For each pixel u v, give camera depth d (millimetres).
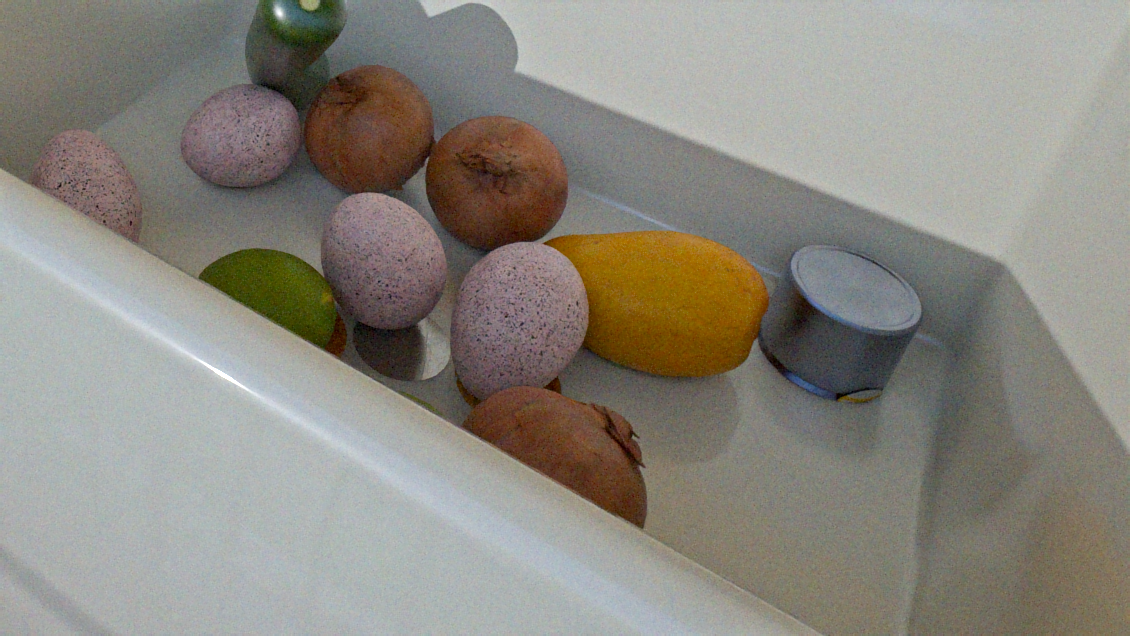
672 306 494
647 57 590
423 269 504
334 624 212
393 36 683
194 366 208
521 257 497
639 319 498
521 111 650
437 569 188
